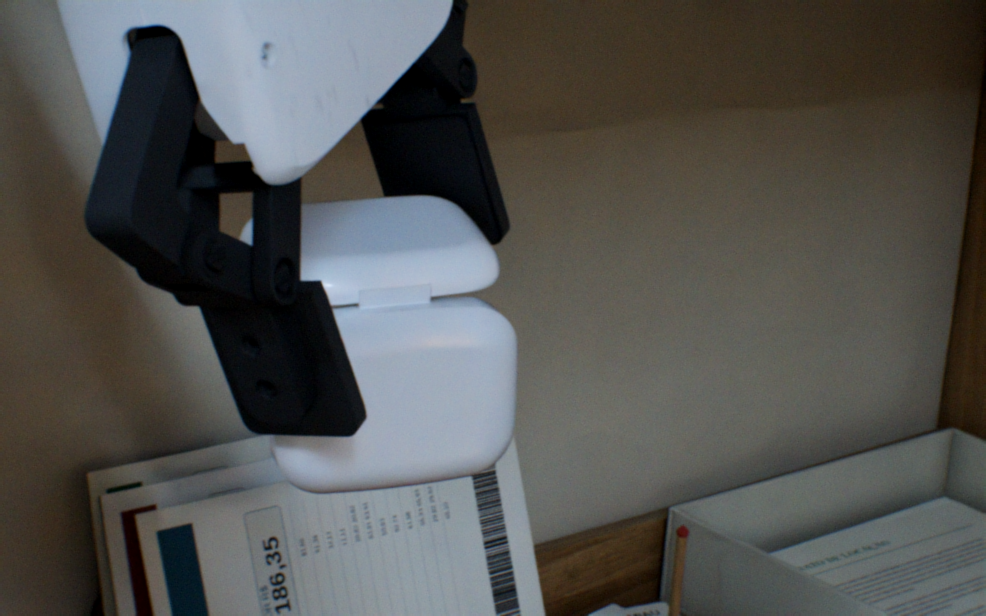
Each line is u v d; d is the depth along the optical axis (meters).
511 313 1.034
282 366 0.454
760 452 1.195
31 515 0.883
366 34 0.456
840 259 1.193
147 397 0.906
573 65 1.014
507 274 1.025
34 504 0.883
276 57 0.425
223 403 0.934
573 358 1.072
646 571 1.137
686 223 1.099
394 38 0.469
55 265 0.856
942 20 1.194
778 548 1.192
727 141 1.102
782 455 1.209
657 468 1.140
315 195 0.935
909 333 1.258
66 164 0.846
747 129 1.109
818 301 1.190
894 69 1.177
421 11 0.482
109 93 0.434
